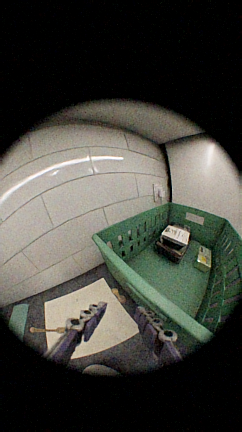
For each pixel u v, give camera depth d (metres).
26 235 0.117
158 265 0.226
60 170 0.108
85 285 0.227
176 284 0.150
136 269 0.238
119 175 0.191
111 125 0.074
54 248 0.180
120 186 0.211
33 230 0.127
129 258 0.267
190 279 0.139
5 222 0.063
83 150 0.104
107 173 0.174
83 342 0.062
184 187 0.242
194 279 0.132
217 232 0.132
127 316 0.126
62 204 0.152
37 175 0.080
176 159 0.177
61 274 0.221
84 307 0.157
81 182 0.152
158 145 0.176
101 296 0.188
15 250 0.099
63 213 0.163
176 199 0.325
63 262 0.212
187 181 0.208
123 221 0.189
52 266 0.192
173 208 0.299
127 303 0.159
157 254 0.266
